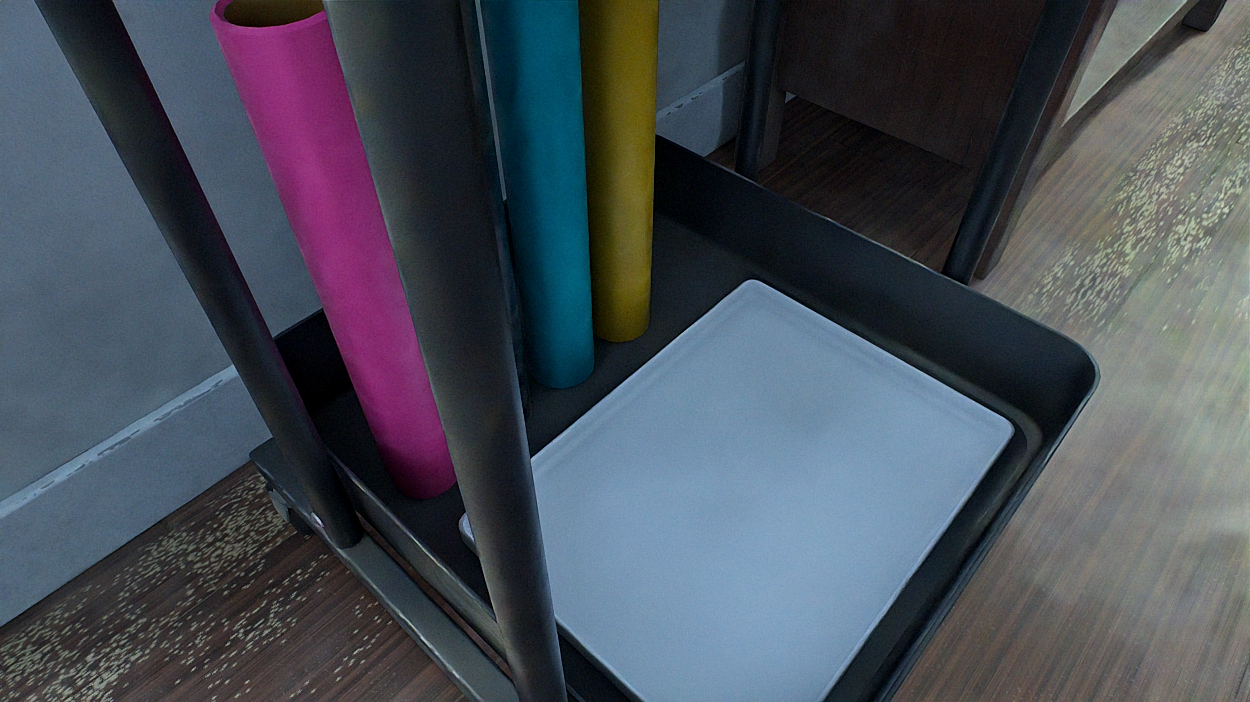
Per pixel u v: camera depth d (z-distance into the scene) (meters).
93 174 0.438
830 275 0.605
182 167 0.282
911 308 0.569
